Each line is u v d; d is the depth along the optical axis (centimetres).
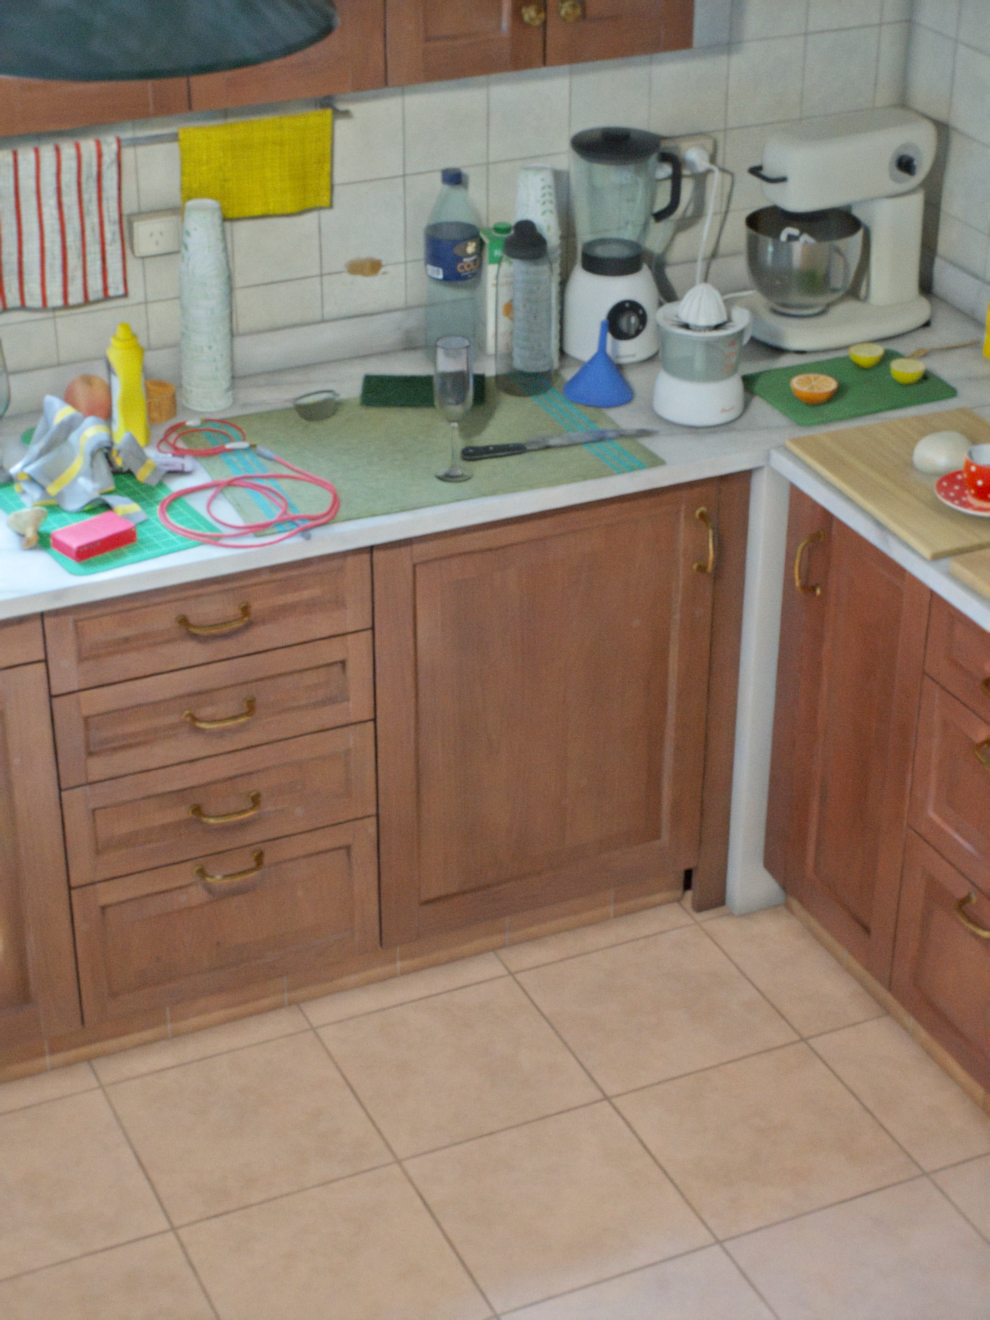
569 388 397.1
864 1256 354.8
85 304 389.6
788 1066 392.2
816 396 390.6
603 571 385.0
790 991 409.2
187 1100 384.4
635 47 373.3
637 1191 366.6
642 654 396.0
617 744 402.6
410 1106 383.3
